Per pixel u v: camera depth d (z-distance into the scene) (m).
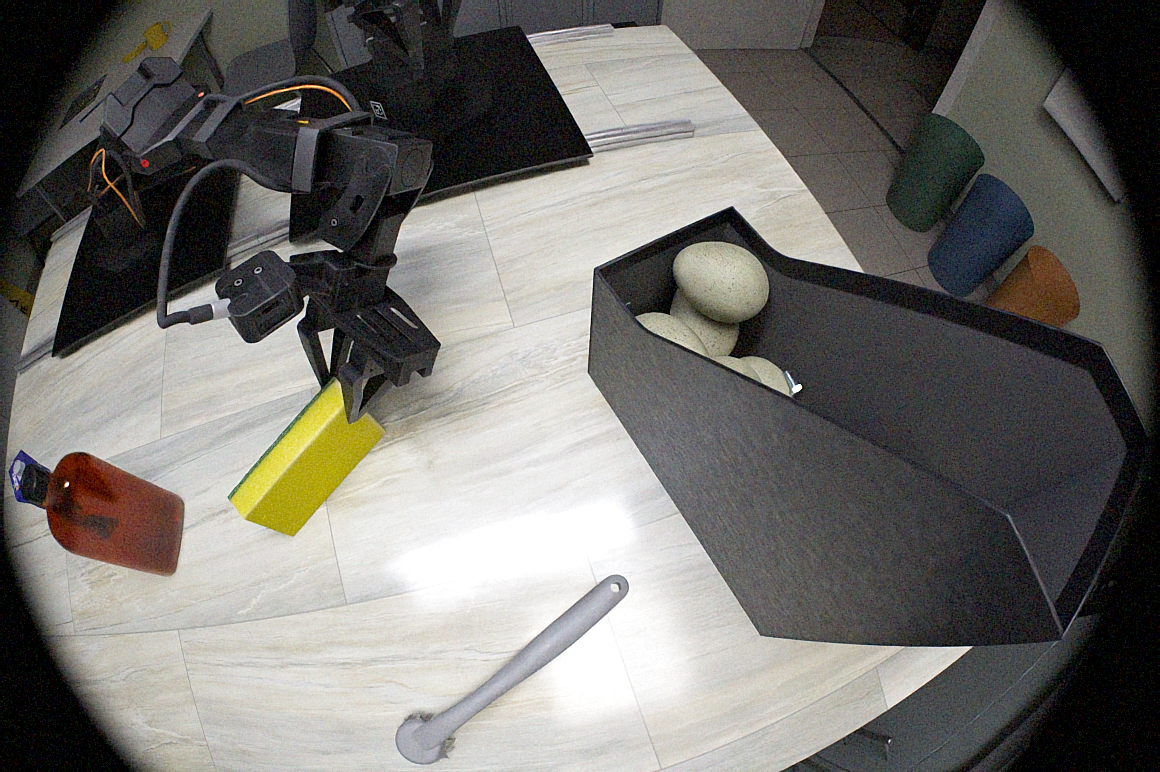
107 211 0.492
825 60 2.185
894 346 0.286
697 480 0.367
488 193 0.601
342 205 0.303
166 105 0.331
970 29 2.198
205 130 0.317
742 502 0.310
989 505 0.122
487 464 0.466
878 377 0.313
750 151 0.639
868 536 0.195
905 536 0.170
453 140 0.608
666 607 0.412
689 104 0.680
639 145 0.637
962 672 0.574
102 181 0.468
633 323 0.336
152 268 0.543
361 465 0.464
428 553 0.431
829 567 0.239
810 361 0.380
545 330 0.522
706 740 0.358
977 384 0.231
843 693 0.367
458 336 0.520
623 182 0.607
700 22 1.975
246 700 0.360
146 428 0.475
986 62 1.149
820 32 2.338
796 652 0.388
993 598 0.128
